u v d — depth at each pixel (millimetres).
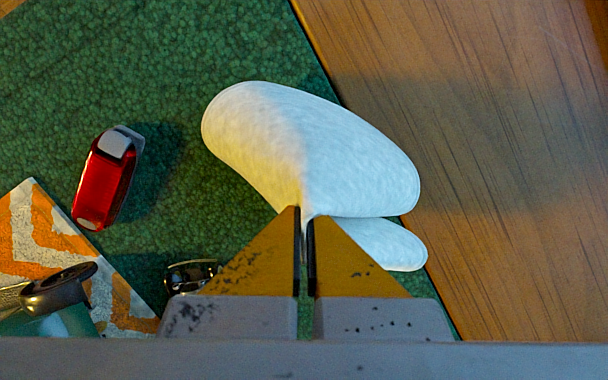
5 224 239
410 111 212
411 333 66
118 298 252
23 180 234
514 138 214
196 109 217
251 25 203
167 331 65
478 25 198
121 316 256
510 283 241
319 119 146
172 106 217
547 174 220
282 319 68
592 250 232
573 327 249
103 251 247
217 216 236
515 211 227
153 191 233
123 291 250
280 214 102
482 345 53
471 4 195
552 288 241
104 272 247
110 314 256
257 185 136
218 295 73
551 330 250
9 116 223
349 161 128
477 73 205
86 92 217
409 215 231
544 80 205
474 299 246
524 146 215
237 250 242
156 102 217
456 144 217
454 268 240
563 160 217
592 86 204
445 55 203
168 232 241
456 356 51
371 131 173
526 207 226
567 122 211
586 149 215
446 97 209
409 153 219
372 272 82
